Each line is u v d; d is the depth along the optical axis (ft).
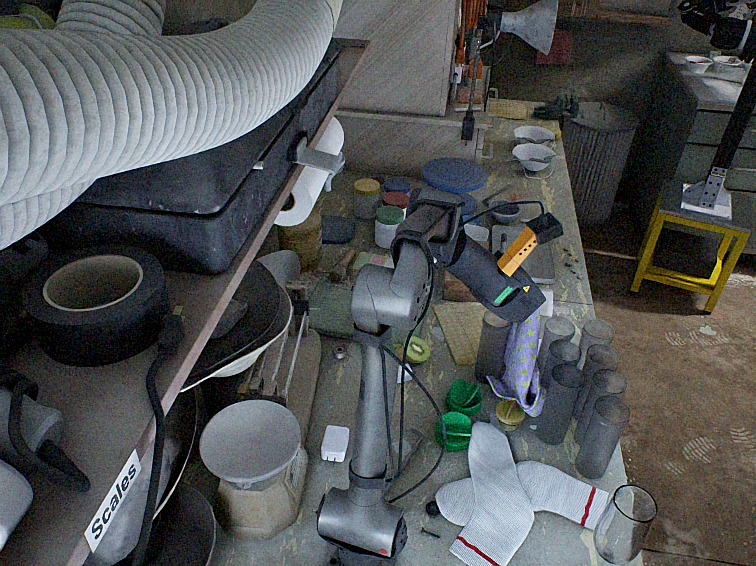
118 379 1.666
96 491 1.393
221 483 3.030
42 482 1.408
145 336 1.740
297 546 3.031
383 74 5.564
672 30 10.209
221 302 1.960
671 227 9.959
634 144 11.474
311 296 4.543
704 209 8.636
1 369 1.487
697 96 8.720
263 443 2.920
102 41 1.096
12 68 0.872
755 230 9.751
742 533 6.423
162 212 1.934
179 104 1.229
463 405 3.676
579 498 3.256
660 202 8.858
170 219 1.899
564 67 10.848
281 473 3.048
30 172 0.921
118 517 2.448
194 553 2.981
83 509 1.356
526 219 5.491
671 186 9.225
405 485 3.323
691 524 6.491
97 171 1.091
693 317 9.209
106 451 1.479
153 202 1.858
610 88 10.935
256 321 3.383
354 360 4.070
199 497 2.990
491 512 3.147
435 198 2.785
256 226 2.294
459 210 2.836
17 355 1.728
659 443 7.326
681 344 8.725
